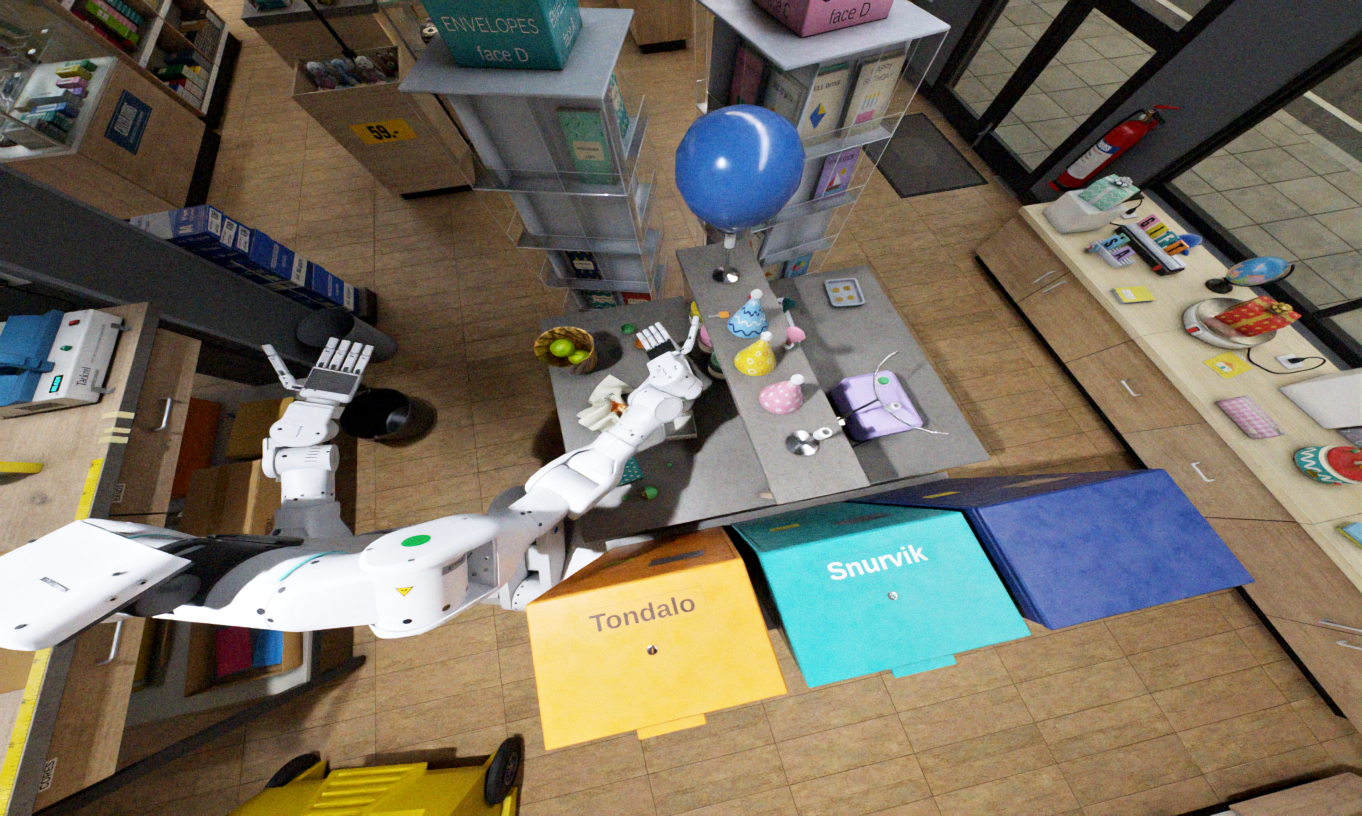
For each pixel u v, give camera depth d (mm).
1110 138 1888
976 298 2253
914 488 1150
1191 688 1520
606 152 818
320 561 434
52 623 301
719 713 1507
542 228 1089
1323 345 1614
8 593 307
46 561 329
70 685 885
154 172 2380
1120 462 1870
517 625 1631
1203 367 1559
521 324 2219
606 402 1042
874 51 792
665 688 550
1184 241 1742
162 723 1514
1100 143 1933
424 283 2343
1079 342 1878
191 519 1393
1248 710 1491
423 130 2184
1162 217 1876
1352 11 1308
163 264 1429
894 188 2604
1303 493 1363
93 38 2339
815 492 761
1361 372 1338
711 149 563
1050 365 2078
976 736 1469
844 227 2480
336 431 814
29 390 1020
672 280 2330
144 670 1358
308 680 1370
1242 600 1636
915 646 567
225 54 3224
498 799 1288
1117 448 1897
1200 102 1687
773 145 559
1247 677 1531
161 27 2792
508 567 542
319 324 1939
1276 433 1386
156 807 1417
